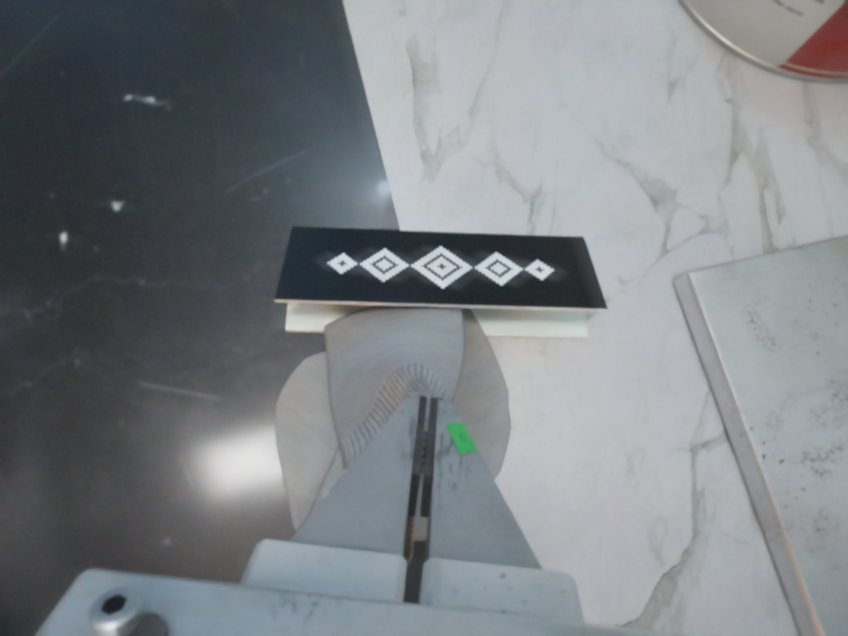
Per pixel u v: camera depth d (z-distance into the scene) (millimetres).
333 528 106
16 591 238
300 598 78
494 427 262
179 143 291
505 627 77
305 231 273
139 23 307
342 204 287
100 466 251
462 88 308
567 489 259
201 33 308
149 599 76
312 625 75
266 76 303
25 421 254
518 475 259
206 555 244
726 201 298
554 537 253
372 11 317
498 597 92
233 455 255
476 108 305
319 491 241
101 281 272
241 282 275
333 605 77
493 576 96
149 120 294
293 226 275
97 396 258
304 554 96
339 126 298
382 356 203
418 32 315
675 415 269
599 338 277
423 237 275
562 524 255
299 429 257
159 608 75
